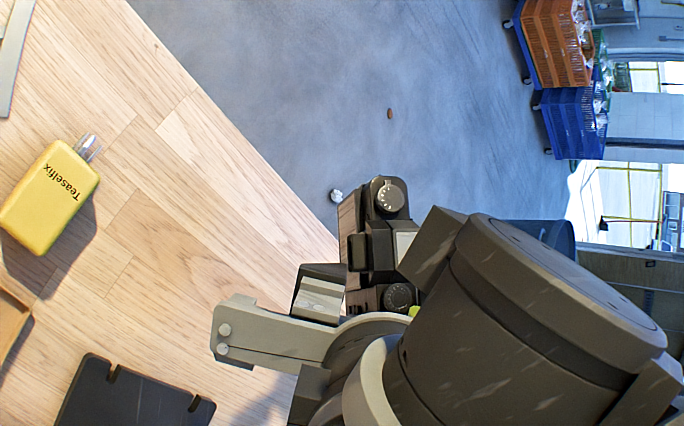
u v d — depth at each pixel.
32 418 0.224
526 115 3.274
